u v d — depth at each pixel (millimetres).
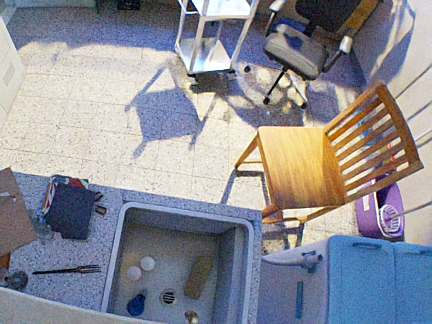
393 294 708
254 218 789
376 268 753
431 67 1122
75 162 1843
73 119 1976
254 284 716
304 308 860
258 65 1990
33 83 2134
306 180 1240
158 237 976
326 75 2089
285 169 1267
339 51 1473
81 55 2228
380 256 767
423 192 1299
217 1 1508
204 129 1900
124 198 831
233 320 718
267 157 1295
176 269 930
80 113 1993
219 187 1734
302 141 1323
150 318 872
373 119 1003
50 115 2000
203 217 794
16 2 2513
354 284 743
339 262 773
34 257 774
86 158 1851
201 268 870
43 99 2063
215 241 959
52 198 824
